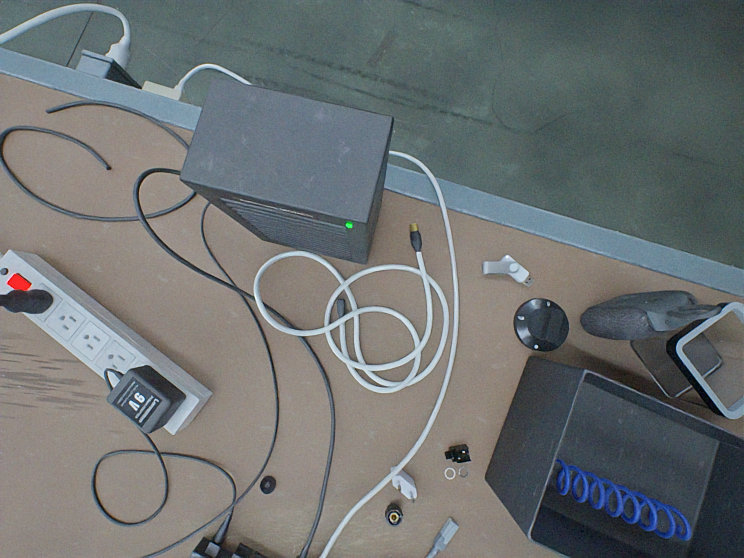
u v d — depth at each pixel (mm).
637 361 422
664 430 408
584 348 424
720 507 377
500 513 399
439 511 400
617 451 405
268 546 397
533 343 415
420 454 409
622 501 362
